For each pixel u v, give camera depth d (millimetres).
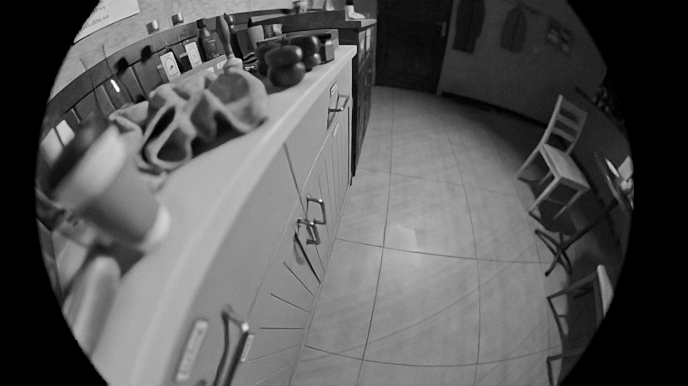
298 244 442
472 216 1111
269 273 297
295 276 459
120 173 76
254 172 192
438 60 2046
